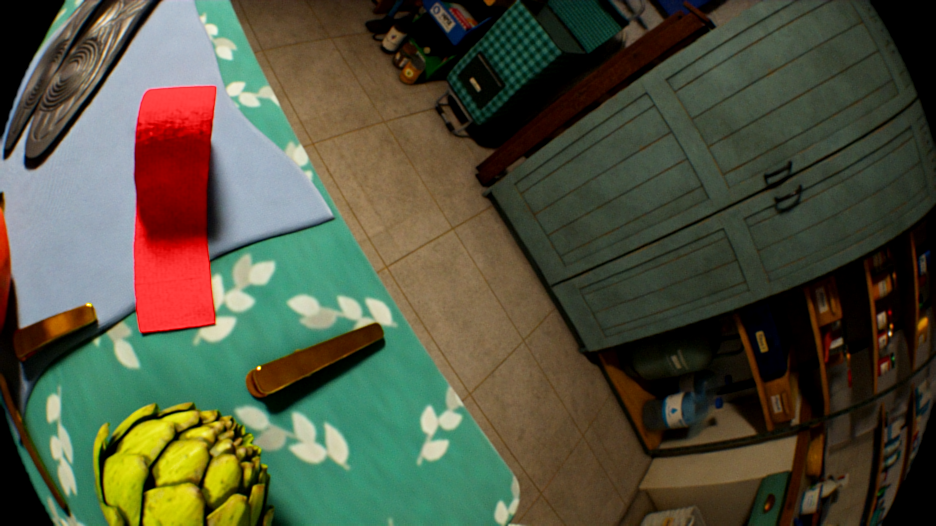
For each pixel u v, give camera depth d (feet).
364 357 0.804
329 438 0.704
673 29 2.999
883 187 1.895
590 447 5.154
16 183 0.324
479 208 5.357
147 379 0.528
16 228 0.332
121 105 0.591
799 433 3.725
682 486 4.837
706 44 2.732
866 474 2.750
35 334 0.334
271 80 4.100
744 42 2.469
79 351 0.440
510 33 4.232
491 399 4.495
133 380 0.508
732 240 3.426
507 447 4.404
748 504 4.060
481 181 5.489
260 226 0.754
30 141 0.349
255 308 0.703
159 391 0.537
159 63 0.669
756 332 3.926
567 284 5.093
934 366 1.652
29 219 0.375
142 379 0.521
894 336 2.985
